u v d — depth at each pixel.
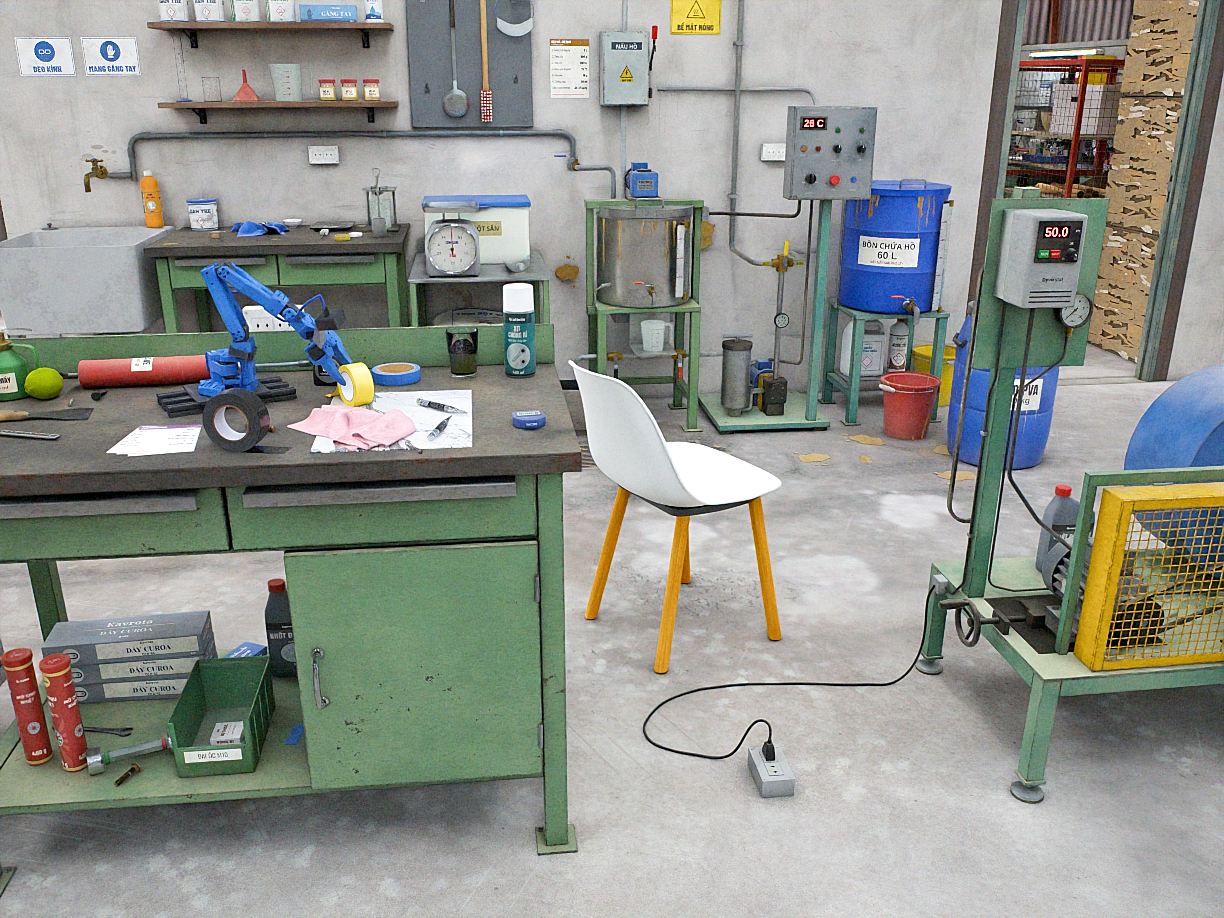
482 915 1.904
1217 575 2.466
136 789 1.941
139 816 2.154
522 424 1.868
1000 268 2.149
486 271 4.204
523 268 4.063
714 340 4.994
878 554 3.379
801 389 5.138
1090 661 2.134
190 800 1.934
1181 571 2.581
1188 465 2.355
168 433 1.841
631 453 2.544
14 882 1.969
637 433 2.493
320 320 1.900
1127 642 2.122
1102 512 2.072
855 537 3.506
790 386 5.125
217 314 4.653
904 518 3.660
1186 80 4.945
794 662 2.746
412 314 4.068
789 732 2.449
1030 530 3.564
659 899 1.943
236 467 1.691
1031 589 2.463
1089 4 12.590
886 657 2.771
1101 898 1.942
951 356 4.828
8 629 2.891
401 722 1.913
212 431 1.743
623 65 4.389
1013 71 4.733
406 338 2.249
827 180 4.148
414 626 1.849
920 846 2.079
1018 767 2.228
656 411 4.845
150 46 4.247
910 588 3.151
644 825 2.139
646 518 3.654
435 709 1.913
